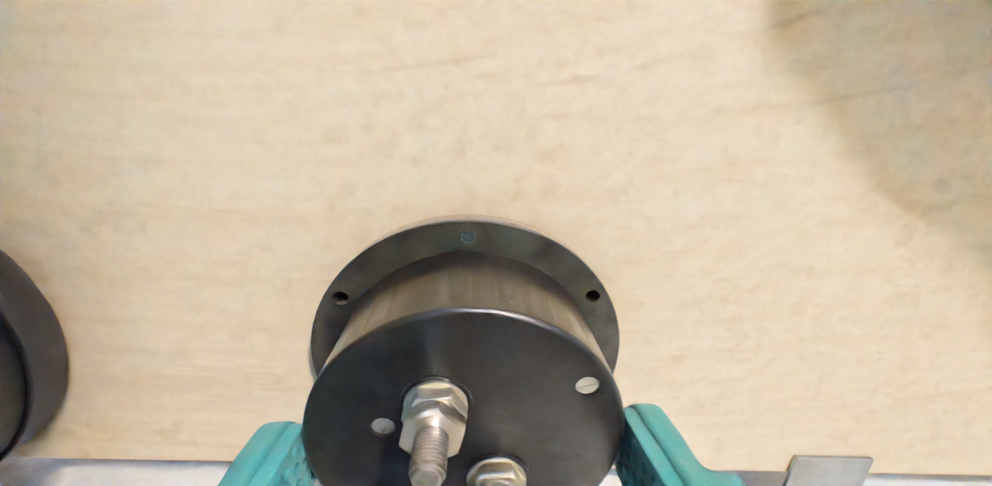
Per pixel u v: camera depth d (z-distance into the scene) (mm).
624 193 128
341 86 115
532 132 121
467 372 92
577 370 94
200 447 148
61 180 118
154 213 122
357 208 125
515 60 115
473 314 88
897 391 158
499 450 99
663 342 145
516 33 113
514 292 99
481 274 105
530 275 114
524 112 120
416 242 120
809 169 129
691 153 126
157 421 144
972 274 144
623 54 116
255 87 114
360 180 123
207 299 131
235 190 122
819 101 123
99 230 123
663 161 126
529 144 122
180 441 147
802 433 161
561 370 93
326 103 116
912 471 171
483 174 124
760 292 142
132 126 115
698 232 134
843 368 153
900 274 143
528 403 96
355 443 96
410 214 127
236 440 148
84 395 139
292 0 108
